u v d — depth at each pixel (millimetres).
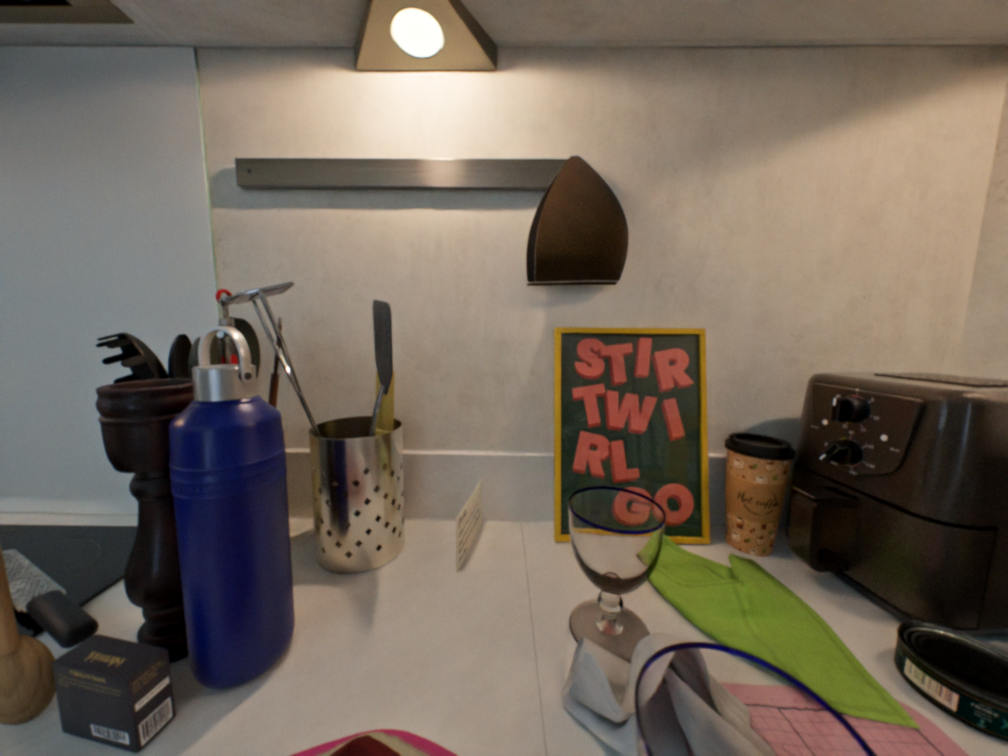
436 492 596
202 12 465
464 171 528
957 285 553
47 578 438
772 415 583
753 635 371
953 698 299
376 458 462
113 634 375
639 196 543
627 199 544
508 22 475
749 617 391
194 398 304
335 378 586
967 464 350
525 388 584
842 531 451
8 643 277
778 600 416
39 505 614
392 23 453
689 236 550
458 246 557
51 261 561
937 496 363
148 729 276
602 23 476
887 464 398
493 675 334
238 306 573
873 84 519
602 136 533
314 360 583
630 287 561
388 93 530
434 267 561
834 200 540
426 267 561
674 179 540
